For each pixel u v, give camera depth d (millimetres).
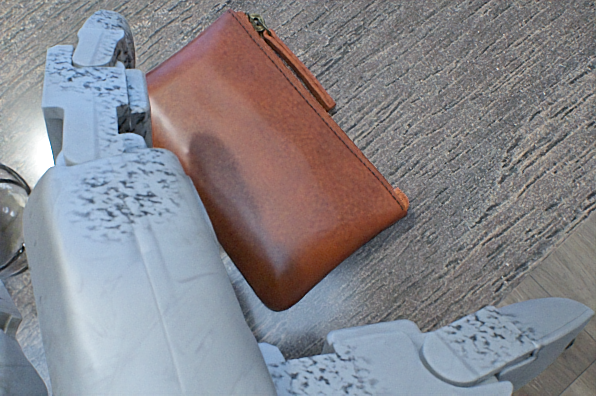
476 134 264
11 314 156
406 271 254
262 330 253
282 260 236
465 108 266
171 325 92
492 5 274
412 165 263
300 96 254
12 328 156
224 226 243
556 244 253
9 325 156
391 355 119
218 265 103
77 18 284
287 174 243
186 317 93
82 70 146
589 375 1017
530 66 268
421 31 274
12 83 280
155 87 253
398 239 257
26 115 276
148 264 97
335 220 238
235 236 242
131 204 105
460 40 272
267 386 96
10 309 159
